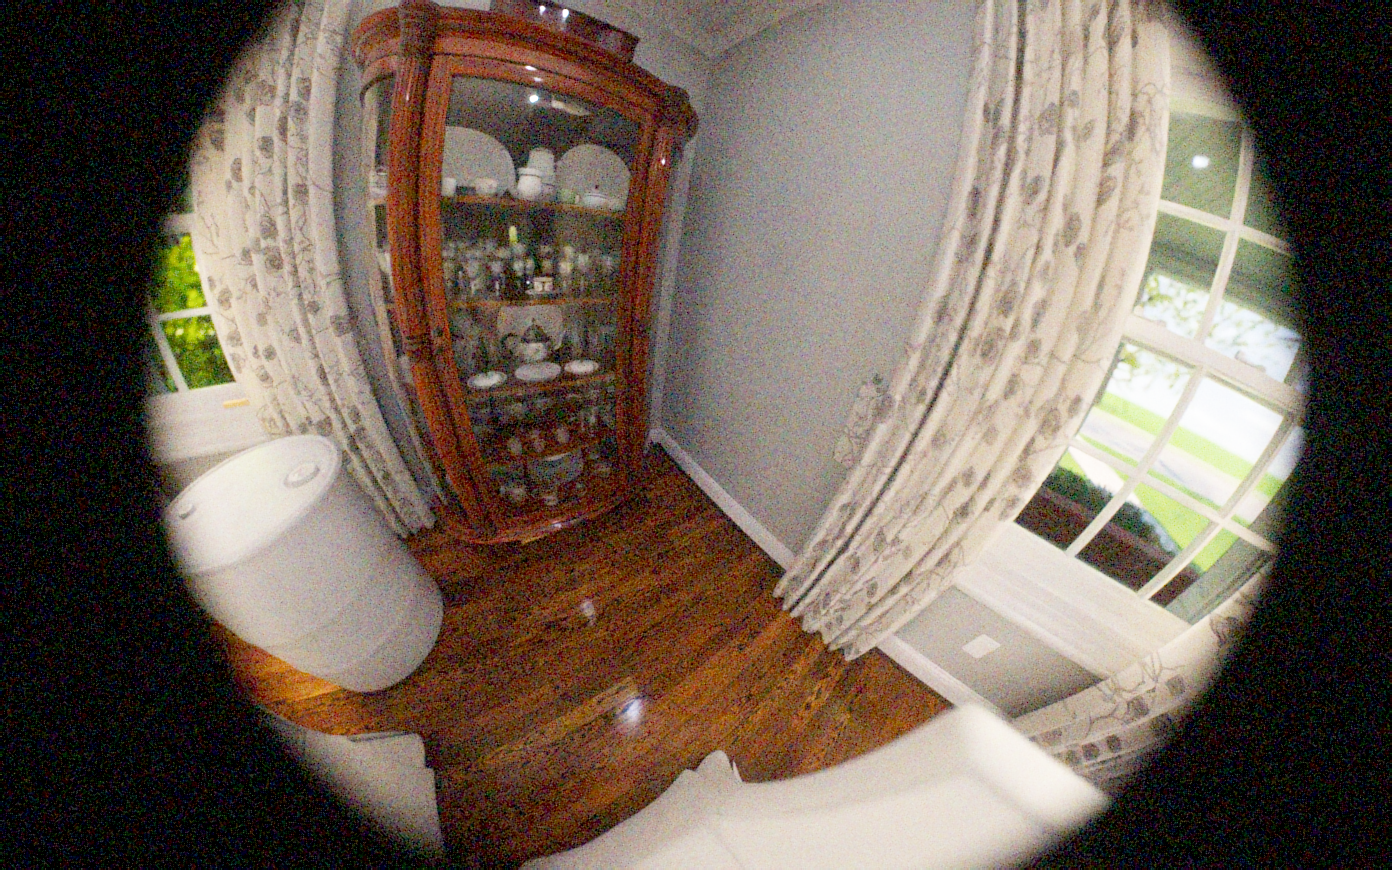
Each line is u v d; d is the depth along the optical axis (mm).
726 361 1207
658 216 799
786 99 753
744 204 994
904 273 628
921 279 598
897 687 595
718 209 1105
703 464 1467
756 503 1188
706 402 1361
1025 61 215
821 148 716
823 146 709
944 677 538
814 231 802
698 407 1420
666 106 643
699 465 1500
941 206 521
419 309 466
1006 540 495
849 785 105
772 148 847
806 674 669
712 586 978
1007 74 249
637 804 273
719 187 1079
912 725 462
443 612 564
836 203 727
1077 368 305
